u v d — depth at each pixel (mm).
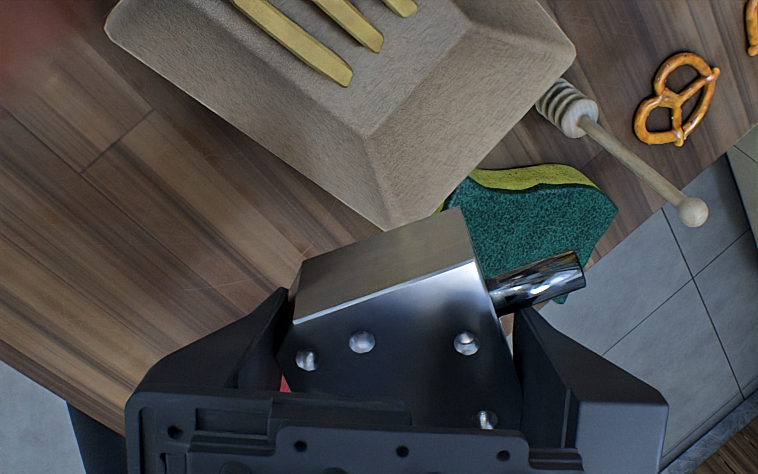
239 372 207
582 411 197
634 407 196
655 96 469
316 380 248
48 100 335
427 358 246
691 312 2017
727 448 2299
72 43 327
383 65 391
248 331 232
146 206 380
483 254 446
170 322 421
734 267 1994
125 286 398
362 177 391
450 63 400
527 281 258
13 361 394
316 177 359
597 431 198
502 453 186
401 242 267
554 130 457
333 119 393
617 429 197
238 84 341
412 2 363
